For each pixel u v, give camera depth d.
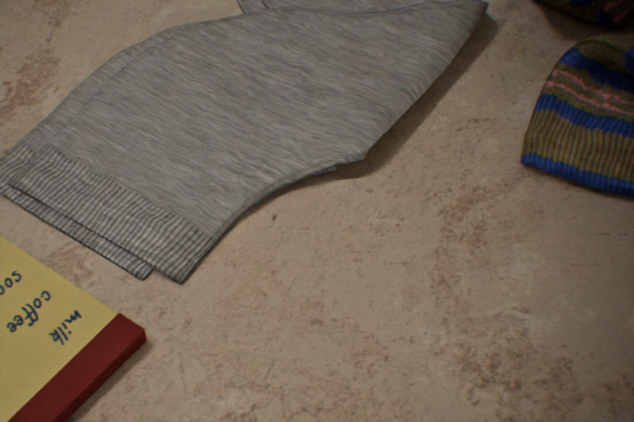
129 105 0.538
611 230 0.497
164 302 0.483
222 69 0.549
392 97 0.525
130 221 0.501
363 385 0.459
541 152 0.511
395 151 0.524
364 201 0.509
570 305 0.477
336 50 0.547
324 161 0.512
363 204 0.508
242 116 0.532
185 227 0.499
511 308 0.477
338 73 0.539
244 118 0.531
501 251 0.493
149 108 0.536
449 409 0.452
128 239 0.496
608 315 0.474
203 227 0.499
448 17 0.549
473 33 0.564
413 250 0.494
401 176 0.516
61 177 0.515
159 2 0.581
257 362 0.466
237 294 0.484
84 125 0.532
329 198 0.511
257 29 0.560
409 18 0.553
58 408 0.448
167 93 0.541
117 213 0.504
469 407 0.453
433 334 0.471
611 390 0.455
